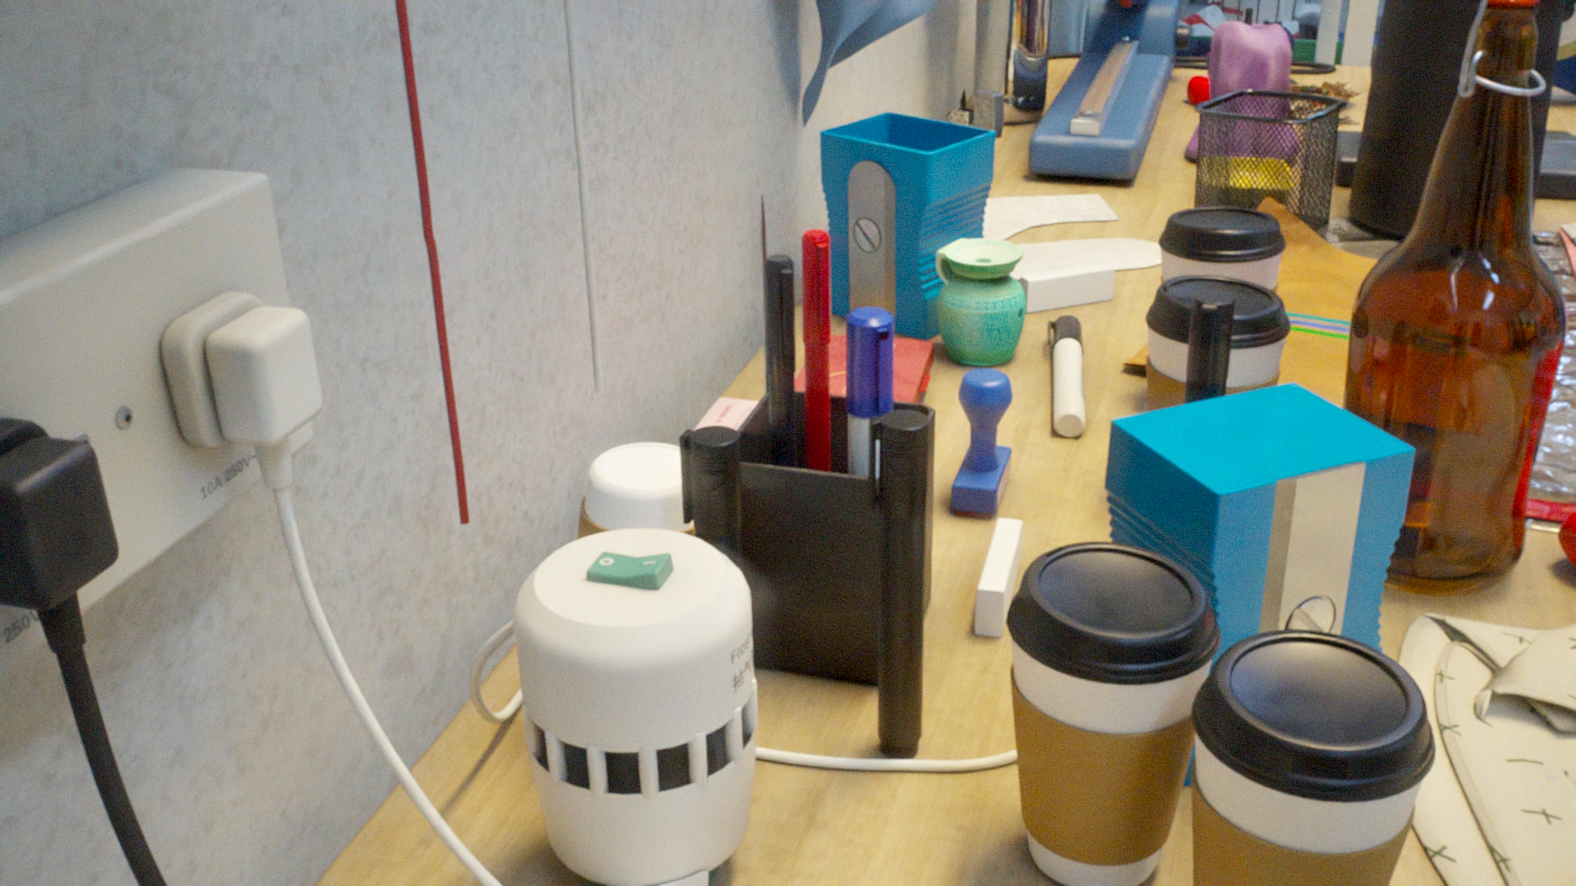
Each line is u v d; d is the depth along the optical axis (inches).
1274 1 209.82
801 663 24.57
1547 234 44.18
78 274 14.42
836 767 22.49
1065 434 32.48
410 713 24.32
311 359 16.40
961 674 24.67
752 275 39.07
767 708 23.95
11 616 14.07
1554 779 21.67
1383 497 21.18
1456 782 21.81
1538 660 23.34
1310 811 16.13
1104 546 19.71
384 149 21.79
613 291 30.43
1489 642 24.45
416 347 23.26
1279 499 20.42
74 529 13.23
